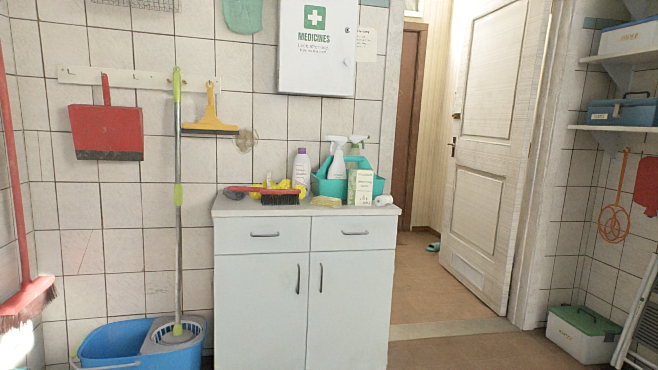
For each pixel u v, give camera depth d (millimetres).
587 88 2049
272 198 1472
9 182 1446
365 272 1554
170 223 1712
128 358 1457
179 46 1586
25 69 1489
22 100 1506
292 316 1520
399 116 3887
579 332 1985
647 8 1938
